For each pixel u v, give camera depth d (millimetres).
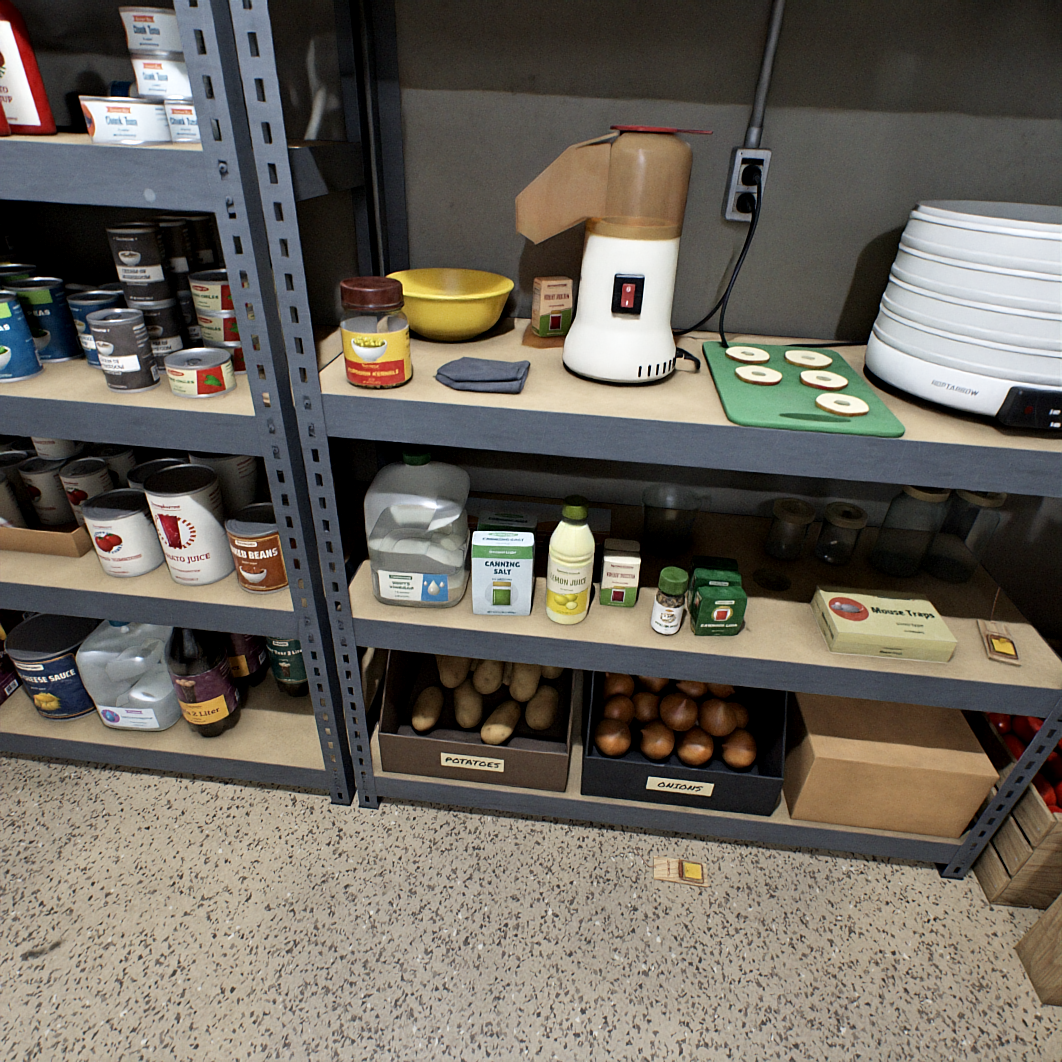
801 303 1173
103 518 1053
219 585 1109
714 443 830
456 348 1041
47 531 1136
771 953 1118
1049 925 1067
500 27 1007
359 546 1239
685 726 1287
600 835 1290
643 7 977
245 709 1392
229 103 687
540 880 1208
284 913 1139
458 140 1093
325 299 1258
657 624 1043
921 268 849
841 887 1221
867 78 994
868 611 1053
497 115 1069
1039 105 990
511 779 1248
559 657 1051
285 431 885
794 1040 1012
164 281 949
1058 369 784
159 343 977
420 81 1055
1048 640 1453
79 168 734
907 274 873
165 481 1052
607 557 1069
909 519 1377
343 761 1255
